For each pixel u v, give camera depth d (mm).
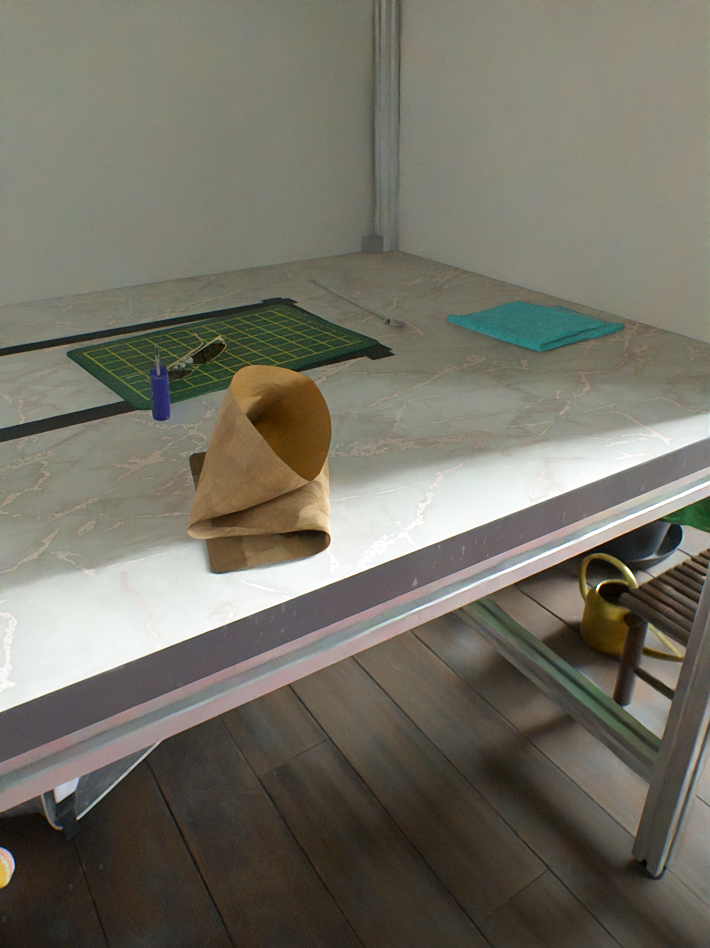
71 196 1005
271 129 1113
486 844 1133
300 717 1366
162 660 397
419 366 770
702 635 866
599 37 832
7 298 1015
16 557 473
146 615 419
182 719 437
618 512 620
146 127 1020
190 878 1094
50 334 895
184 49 1005
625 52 809
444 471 564
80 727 387
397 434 625
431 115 1116
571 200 929
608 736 1074
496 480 550
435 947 1000
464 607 1315
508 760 1271
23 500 538
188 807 1201
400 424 642
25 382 752
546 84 914
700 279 804
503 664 1478
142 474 570
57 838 1157
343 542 481
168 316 953
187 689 429
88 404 697
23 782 394
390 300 1000
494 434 621
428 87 1105
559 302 974
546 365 765
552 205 958
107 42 953
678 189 798
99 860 1122
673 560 1780
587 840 1136
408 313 943
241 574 452
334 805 1199
